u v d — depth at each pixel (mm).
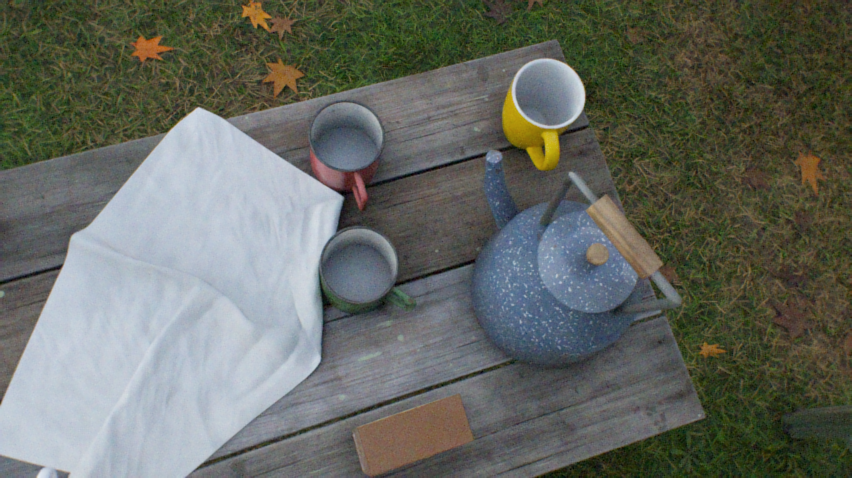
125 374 883
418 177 988
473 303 940
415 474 895
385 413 908
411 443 777
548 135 914
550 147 911
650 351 967
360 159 978
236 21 1617
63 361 879
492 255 874
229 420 884
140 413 866
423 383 922
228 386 893
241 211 947
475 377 932
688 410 954
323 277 857
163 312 905
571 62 1687
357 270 941
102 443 850
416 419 783
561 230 810
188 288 908
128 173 943
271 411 894
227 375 896
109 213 927
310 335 909
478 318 937
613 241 714
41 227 915
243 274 928
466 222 980
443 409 789
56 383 872
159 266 894
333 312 931
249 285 925
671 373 963
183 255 925
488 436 916
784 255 1634
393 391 916
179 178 948
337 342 922
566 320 821
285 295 927
